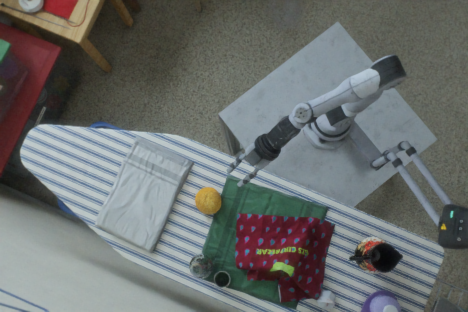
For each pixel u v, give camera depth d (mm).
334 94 1065
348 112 1191
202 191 1334
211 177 1366
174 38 2333
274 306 1321
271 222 1342
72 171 1375
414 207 2217
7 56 2002
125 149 1380
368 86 1033
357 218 1345
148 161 1365
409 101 2276
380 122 1462
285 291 1303
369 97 1102
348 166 1448
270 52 2317
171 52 2325
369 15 2330
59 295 976
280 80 1483
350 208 1349
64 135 1388
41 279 1033
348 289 1323
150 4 2356
